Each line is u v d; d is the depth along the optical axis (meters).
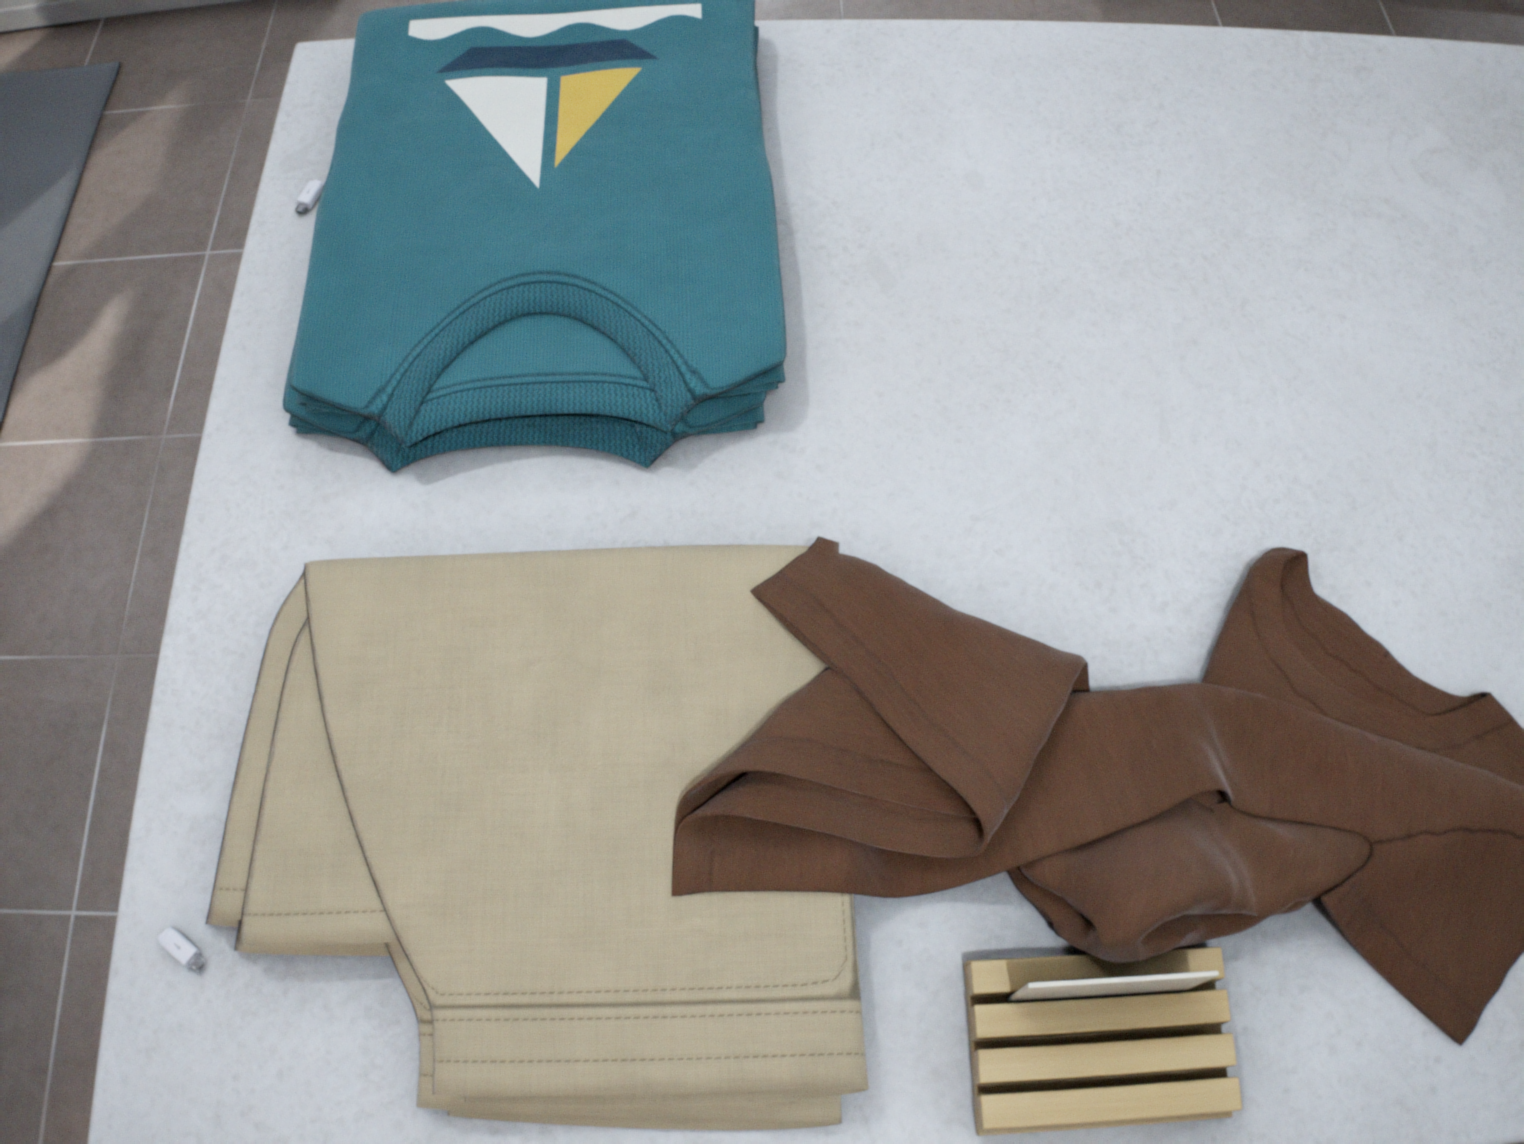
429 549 0.690
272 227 0.794
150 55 2.005
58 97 1.956
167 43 2.017
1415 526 0.697
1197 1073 0.562
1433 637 0.667
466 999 0.560
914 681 0.614
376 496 0.705
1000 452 0.717
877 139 0.824
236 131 1.917
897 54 0.861
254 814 0.605
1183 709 0.610
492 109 0.789
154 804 0.626
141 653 1.525
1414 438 0.724
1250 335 0.755
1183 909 0.554
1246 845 0.595
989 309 0.762
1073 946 0.596
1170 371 0.743
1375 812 0.597
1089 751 0.611
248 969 0.590
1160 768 0.596
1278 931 0.598
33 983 1.344
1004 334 0.754
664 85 0.797
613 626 0.638
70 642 1.531
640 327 0.715
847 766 0.596
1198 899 0.557
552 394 0.701
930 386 0.737
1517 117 0.848
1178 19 2.032
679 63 0.806
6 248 1.812
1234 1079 0.547
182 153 1.899
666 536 0.694
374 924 0.577
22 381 1.708
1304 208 0.802
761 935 0.572
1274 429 0.725
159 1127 0.556
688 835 0.584
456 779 0.604
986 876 0.593
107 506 1.617
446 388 0.700
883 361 0.745
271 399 0.735
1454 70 0.868
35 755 1.464
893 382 0.738
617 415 0.694
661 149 0.771
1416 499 0.705
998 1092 0.560
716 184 0.755
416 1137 0.557
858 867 0.587
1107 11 2.036
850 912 0.578
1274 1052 0.573
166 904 0.603
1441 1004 0.577
